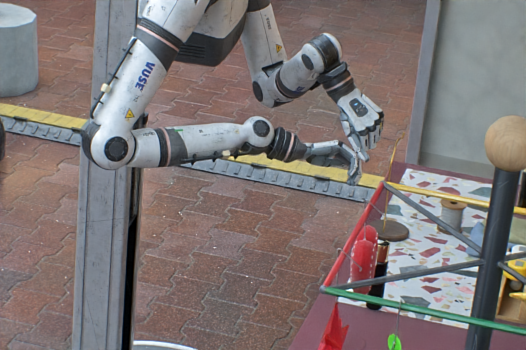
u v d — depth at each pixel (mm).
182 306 4174
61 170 5077
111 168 2575
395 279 1422
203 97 5993
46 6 7105
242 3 2831
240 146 2699
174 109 5814
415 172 3175
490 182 3164
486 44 4600
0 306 4062
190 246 4577
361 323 2461
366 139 2738
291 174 5160
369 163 5441
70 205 4791
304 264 4530
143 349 3386
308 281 4413
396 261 2715
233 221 4795
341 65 2735
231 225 4762
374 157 5508
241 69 6416
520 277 1445
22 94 5813
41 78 6029
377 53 6871
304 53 2729
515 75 4608
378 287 2491
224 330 4057
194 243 4602
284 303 4255
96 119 2563
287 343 4021
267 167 5188
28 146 5269
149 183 5041
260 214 4874
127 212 2963
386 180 3114
